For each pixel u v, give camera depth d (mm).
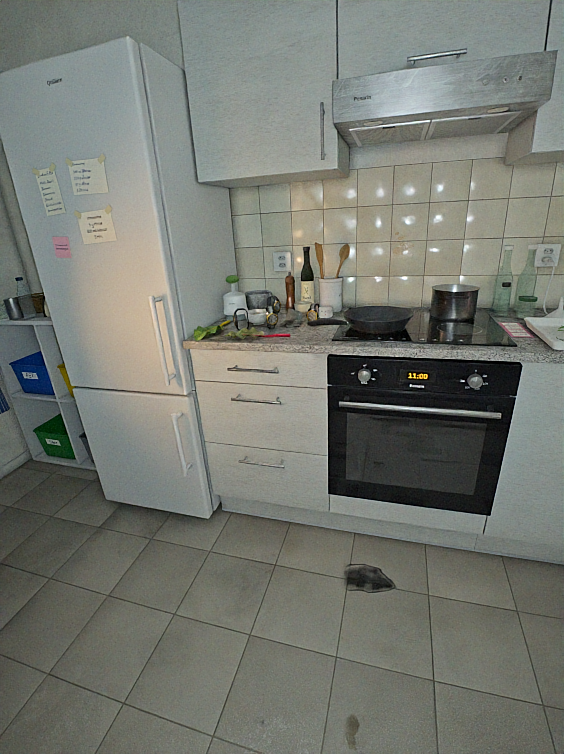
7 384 2149
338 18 1121
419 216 1563
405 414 1266
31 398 2138
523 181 1413
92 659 1214
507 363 1121
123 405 1606
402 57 1116
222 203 1679
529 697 1038
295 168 1326
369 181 1564
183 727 1029
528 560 1468
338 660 1175
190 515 1766
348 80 1075
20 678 1163
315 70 1192
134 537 1714
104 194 1249
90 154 1207
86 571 1548
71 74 1122
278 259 1785
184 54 1278
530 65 948
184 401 1502
